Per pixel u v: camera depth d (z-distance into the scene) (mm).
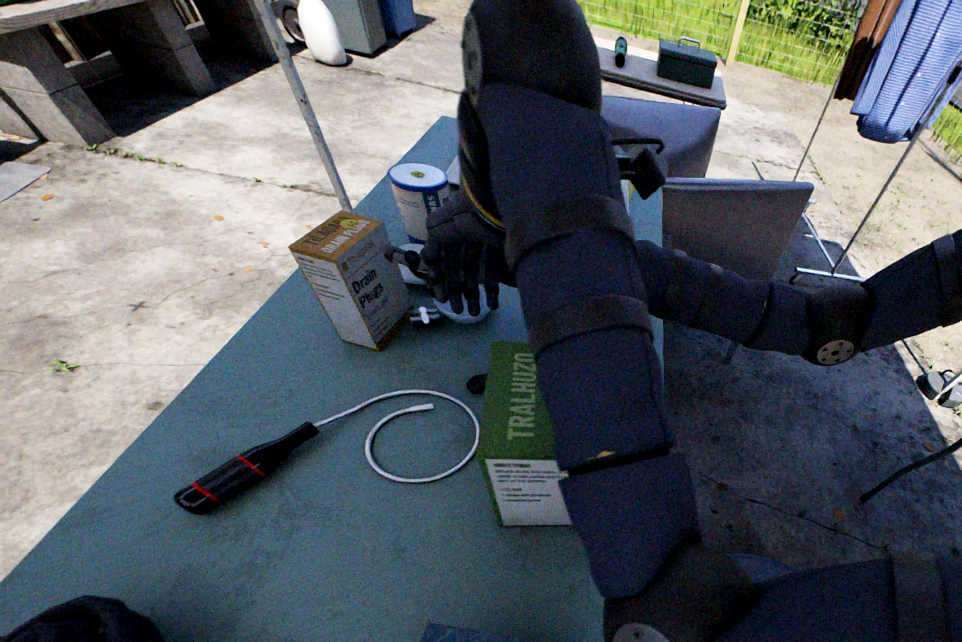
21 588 284
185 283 1543
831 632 138
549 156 171
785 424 1677
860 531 1436
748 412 1679
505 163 178
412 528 356
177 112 2238
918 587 132
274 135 2279
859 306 422
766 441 1604
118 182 1812
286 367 429
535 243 176
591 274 177
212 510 336
